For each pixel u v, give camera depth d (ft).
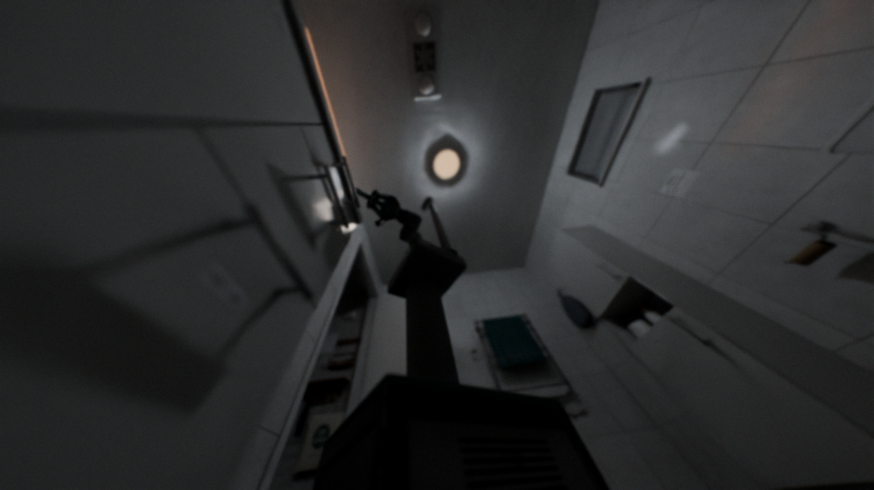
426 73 5.280
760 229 2.969
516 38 5.104
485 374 6.011
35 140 0.364
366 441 1.012
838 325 2.489
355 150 6.276
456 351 6.686
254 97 0.922
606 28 4.762
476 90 5.659
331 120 1.754
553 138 6.595
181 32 0.638
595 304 4.853
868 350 2.338
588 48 5.264
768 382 2.471
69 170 0.396
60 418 0.355
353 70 5.182
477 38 5.040
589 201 5.794
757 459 2.632
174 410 0.510
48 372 0.349
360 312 8.505
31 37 0.372
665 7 3.699
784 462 2.426
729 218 3.249
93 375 0.395
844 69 2.282
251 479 2.094
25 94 0.360
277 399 2.561
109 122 0.500
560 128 6.436
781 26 2.620
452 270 2.940
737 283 3.249
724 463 3.657
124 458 0.421
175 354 0.525
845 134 2.067
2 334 0.315
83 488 0.369
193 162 0.626
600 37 4.925
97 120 0.454
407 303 2.692
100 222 0.427
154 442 0.467
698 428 3.965
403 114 5.836
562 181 6.732
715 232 3.421
